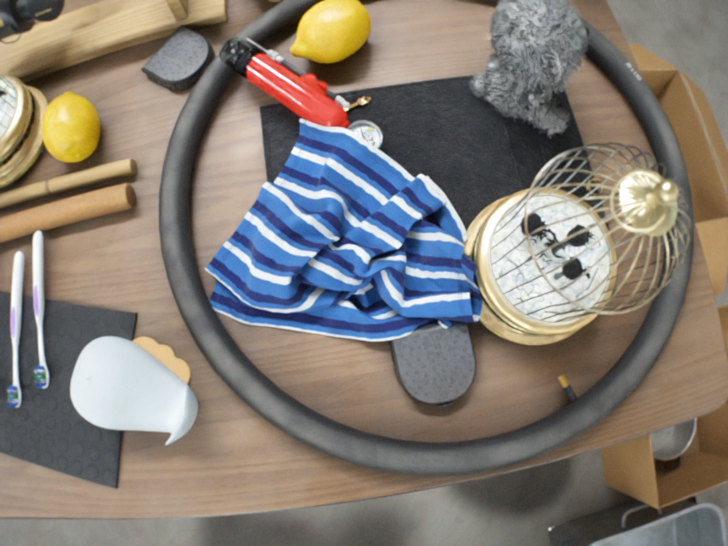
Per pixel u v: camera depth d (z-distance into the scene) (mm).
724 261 975
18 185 545
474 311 469
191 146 519
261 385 457
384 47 569
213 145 546
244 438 476
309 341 496
